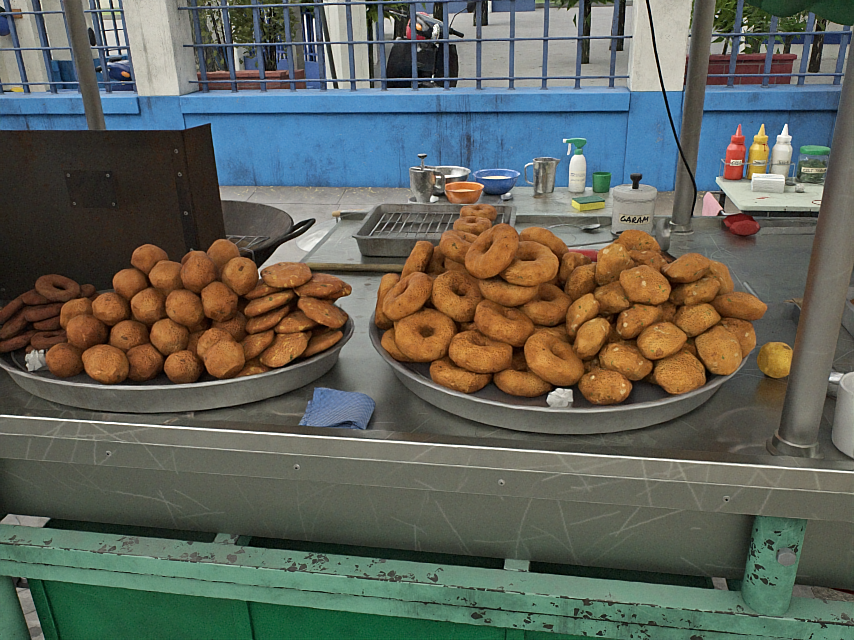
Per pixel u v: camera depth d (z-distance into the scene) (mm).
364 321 1048
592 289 849
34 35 7947
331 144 4912
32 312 905
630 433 762
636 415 744
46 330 909
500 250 784
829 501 684
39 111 5115
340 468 758
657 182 4660
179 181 1037
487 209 1379
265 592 891
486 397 782
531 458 714
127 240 1087
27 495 952
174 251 1084
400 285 863
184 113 4991
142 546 906
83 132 1033
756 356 915
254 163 5049
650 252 846
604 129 4598
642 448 708
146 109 5010
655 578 917
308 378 865
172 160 1026
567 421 741
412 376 793
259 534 915
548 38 4575
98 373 793
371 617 943
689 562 829
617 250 824
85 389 809
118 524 1040
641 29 4337
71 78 8791
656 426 773
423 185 2776
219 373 796
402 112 4756
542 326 832
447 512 856
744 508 701
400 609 867
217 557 884
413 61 4772
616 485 714
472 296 835
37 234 1105
